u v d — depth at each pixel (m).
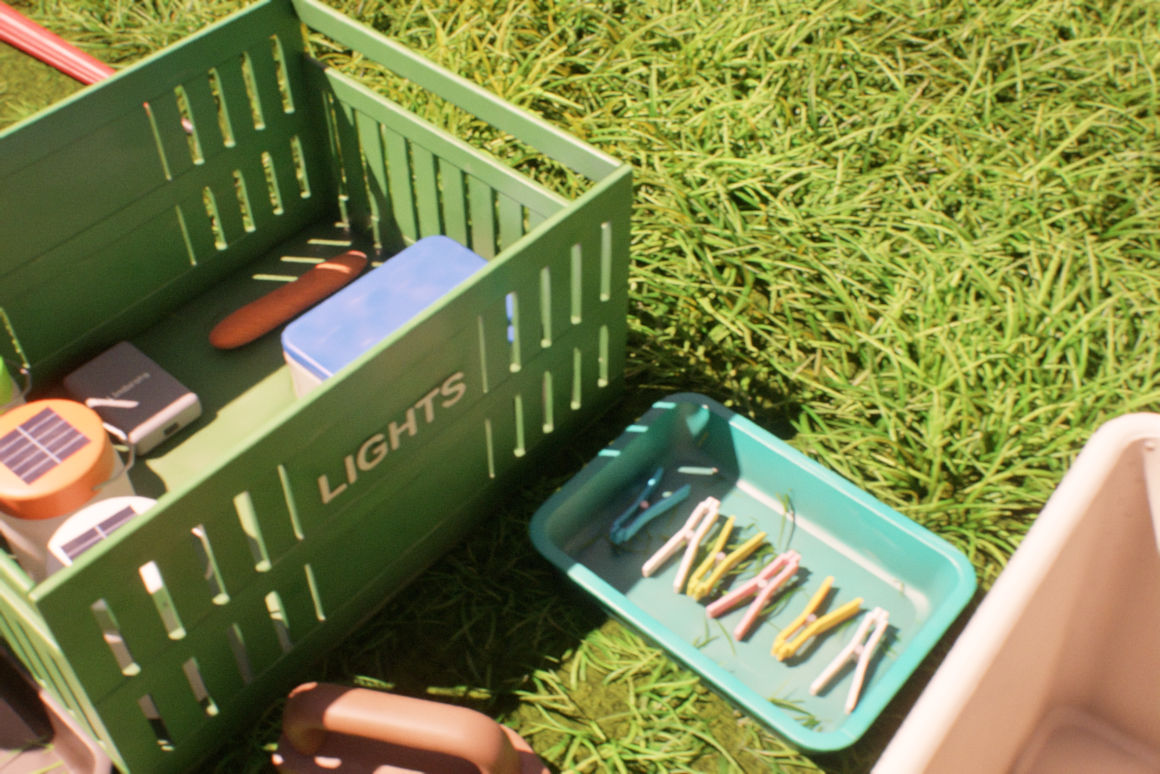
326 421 0.697
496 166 0.905
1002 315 0.979
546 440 0.909
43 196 0.885
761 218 1.096
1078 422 0.918
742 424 0.899
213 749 0.777
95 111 0.882
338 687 0.719
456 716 0.704
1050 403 0.940
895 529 0.842
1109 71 1.211
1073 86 1.193
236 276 1.062
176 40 1.247
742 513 0.898
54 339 0.955
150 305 1.010
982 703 0.596
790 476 0.885
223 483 0.656
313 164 1.072
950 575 0.824
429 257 0.939
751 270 1.045
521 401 0.854
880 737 0.784
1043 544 0.608
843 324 0.986
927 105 1.152
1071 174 1.072
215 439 0.942
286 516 0.715
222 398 0.970
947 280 0.980
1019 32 1.241
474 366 0.787
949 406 0.941
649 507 0.883
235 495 0.668
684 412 0.919
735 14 1.285
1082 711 0.784
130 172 0.932
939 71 1.233
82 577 0.610
